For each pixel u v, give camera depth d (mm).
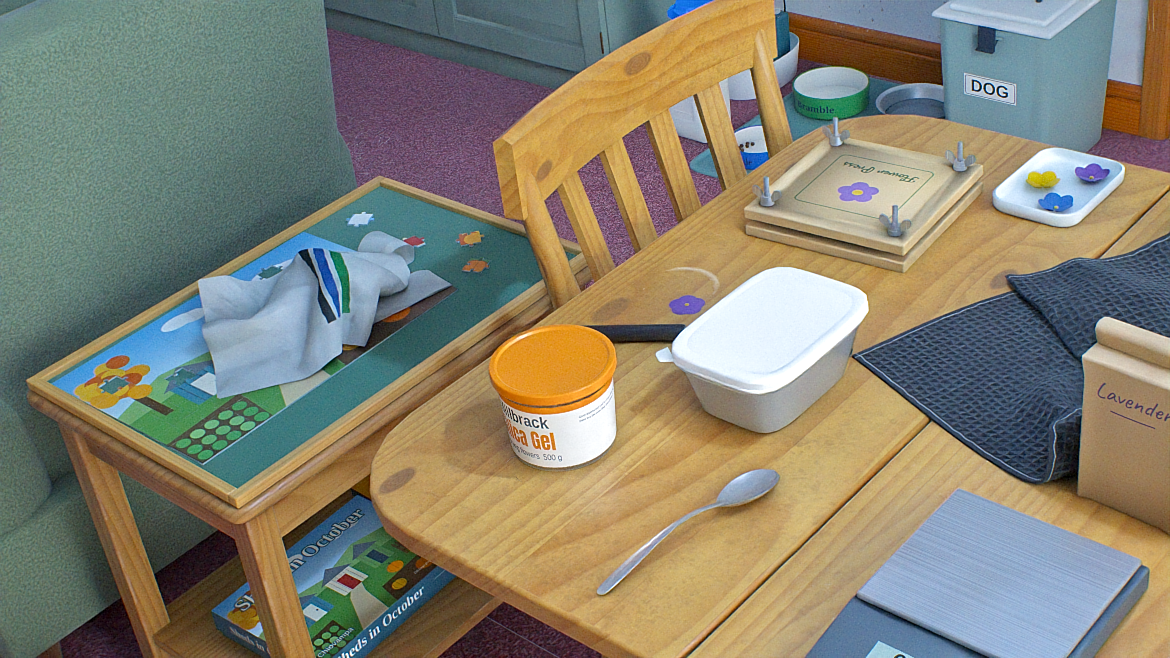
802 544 1274
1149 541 1225
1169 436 1182
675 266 1639
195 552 2530
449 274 2038
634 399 1456
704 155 3430
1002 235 1614
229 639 2108
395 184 2242
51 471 2207
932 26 3516
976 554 1186
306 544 2181
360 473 1859
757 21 1844
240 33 2137
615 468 1376
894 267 1579
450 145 3619
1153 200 1638
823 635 1155
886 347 1472
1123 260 1545
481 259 2055
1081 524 1250
